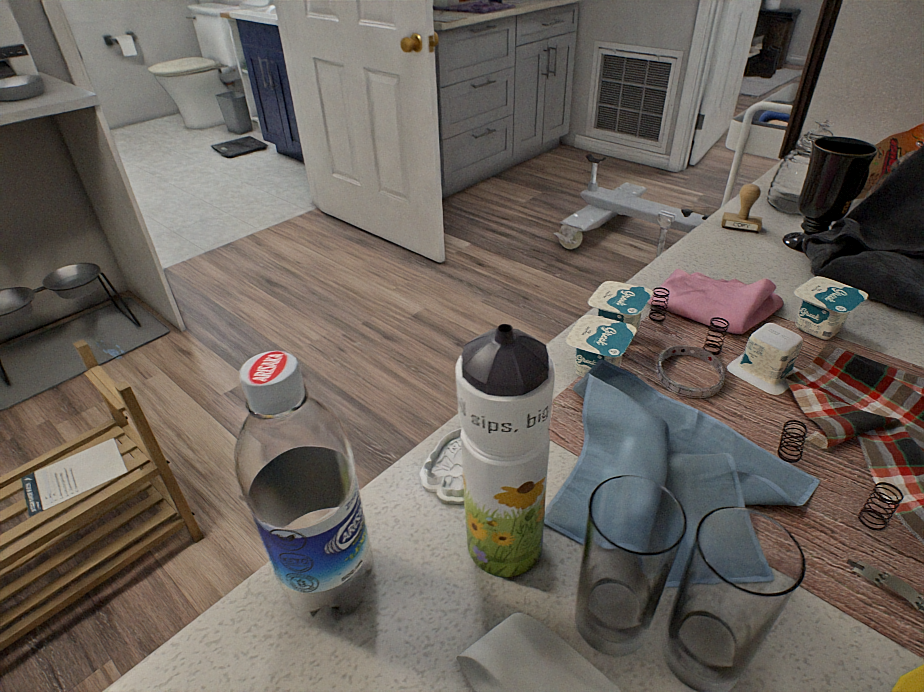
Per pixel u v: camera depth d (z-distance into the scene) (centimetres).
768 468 54.1
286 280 264.2
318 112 280.4
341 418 192.4
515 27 312.7
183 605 141.9
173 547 154.9
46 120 214.9
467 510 44.0
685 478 51.4
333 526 37.5
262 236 300.1
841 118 114.6
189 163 388.9
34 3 199.7
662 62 335.6
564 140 401.2
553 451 56.6
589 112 378.4
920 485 51.3
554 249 281.9
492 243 288.3
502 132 340.1
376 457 178.4
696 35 313.7
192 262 279.7
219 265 276.8
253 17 331.8
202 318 241.2
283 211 324.2
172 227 311.1
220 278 267.0
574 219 273.0
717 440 56.9
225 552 153.3
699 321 72.1
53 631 137.5
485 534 43.4
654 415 54.7
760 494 49.9
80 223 236.5
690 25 315.0
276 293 255.5
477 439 37.4
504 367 34.4
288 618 43.9
